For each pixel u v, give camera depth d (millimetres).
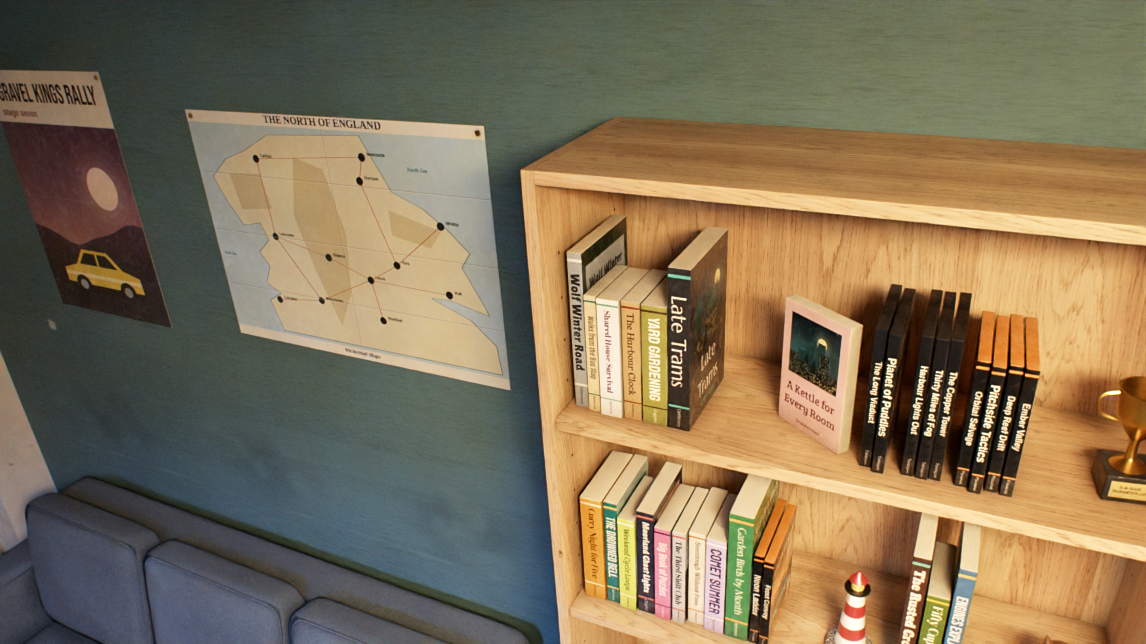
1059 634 1199
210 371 1969
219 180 1673
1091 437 1041
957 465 960
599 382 1136
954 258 1082
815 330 1015
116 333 2082
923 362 924
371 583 1921
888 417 964
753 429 1100
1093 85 956
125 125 1731
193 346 1957
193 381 2019
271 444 1986
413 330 1611
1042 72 973
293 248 1662
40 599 2282
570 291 1098
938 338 905
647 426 1120
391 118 1420
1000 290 1073
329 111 1473
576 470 1247
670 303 1032
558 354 1128
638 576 1260
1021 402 894
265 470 2045
